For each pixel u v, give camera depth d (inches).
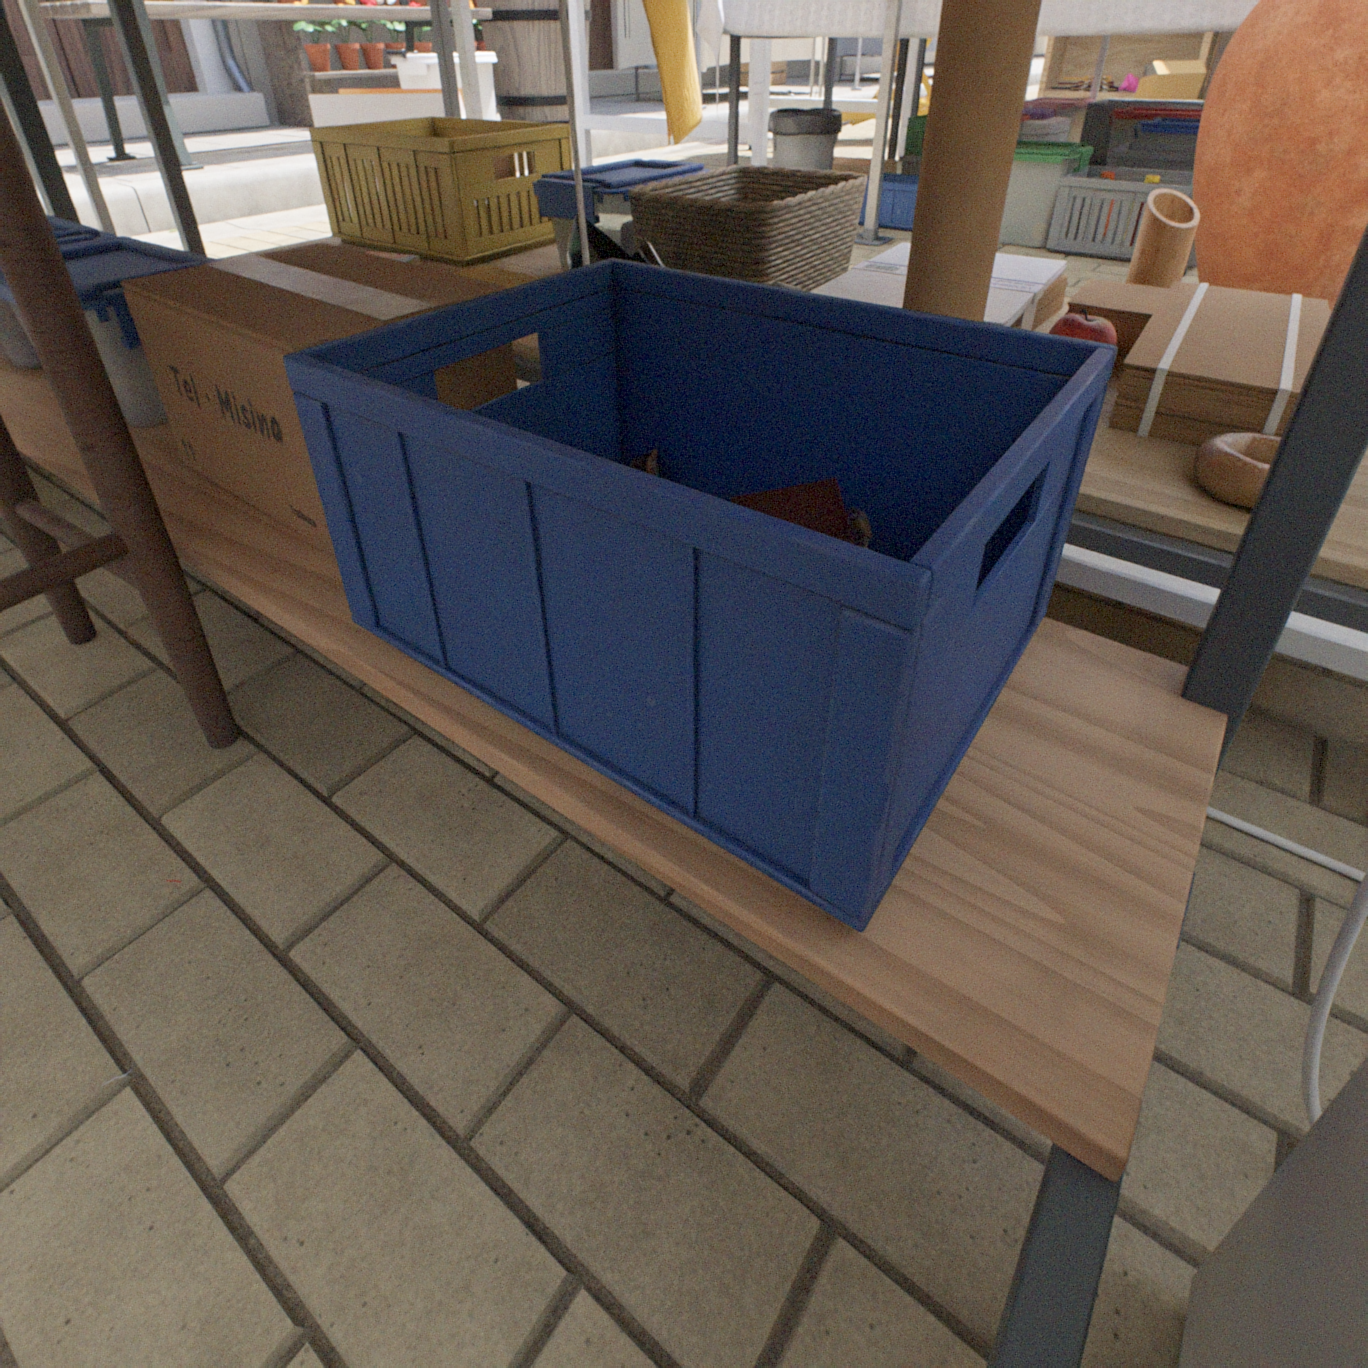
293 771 27.55
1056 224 88.14
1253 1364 11.36
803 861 14.30
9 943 22.14
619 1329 15.41
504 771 18.37
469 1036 19.98
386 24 170.27
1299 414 15.68
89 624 33.10
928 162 26.99
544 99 162.90
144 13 105.90
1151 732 18.46
